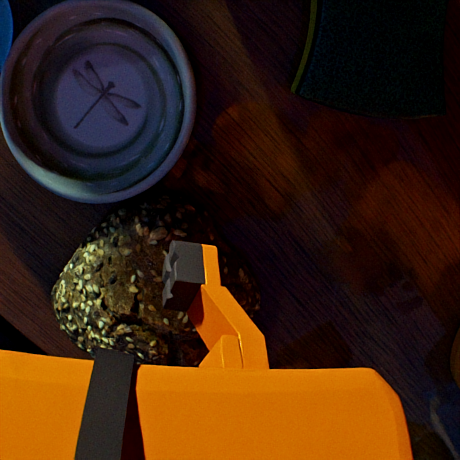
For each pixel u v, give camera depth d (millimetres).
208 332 125
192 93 164
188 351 203
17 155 175
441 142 192
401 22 145
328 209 209
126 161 189
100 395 78
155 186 206
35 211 212
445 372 258
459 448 299
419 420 279
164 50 163
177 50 157
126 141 187
